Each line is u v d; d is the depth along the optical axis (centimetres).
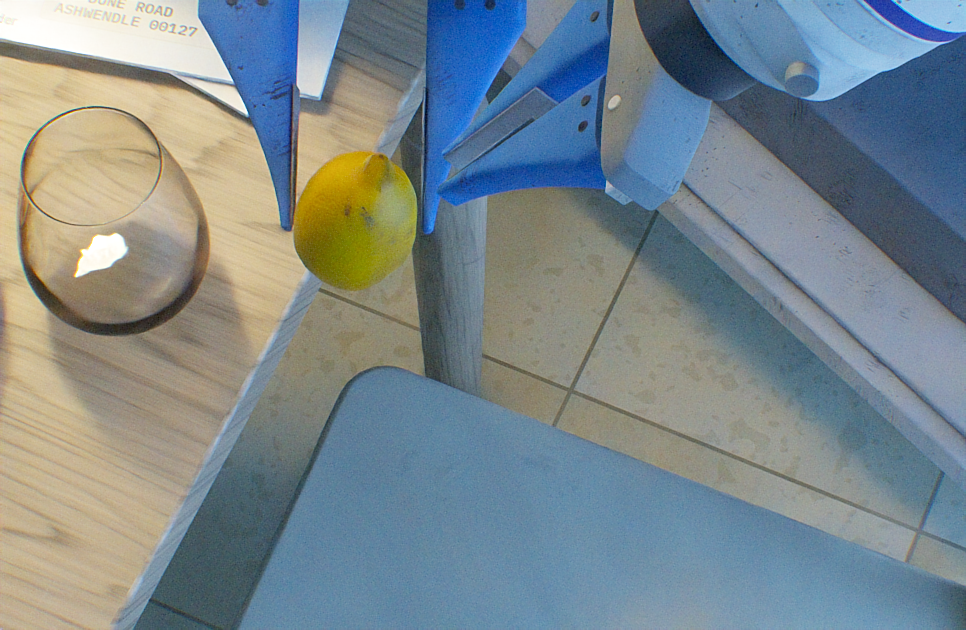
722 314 200.3
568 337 199.3
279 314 116.5
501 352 198.7
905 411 173.7
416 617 140.5
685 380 197.6
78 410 114.2
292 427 195.6
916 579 141.5
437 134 94.5
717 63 80.6
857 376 175.8
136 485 112.4
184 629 187.8
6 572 110.5
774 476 193.7
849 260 177.8
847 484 193.4
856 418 196.0
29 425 113.8
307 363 198.2
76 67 122.9
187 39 122.5
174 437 113.6
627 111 80.9
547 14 187.7
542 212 204.7
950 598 141.0
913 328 175.3
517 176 87.0
